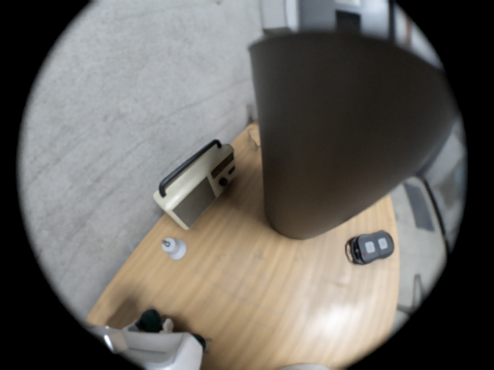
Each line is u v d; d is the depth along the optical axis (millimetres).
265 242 243
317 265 191
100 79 119
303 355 69
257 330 121
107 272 167
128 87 171
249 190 346
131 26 112
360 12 445
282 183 136
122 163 204
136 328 86
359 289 132
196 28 230
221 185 306
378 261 155
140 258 217
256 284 184
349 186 74
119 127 182
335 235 226
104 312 94
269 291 172
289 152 100
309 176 95
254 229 267
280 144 106
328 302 134
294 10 471
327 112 56
